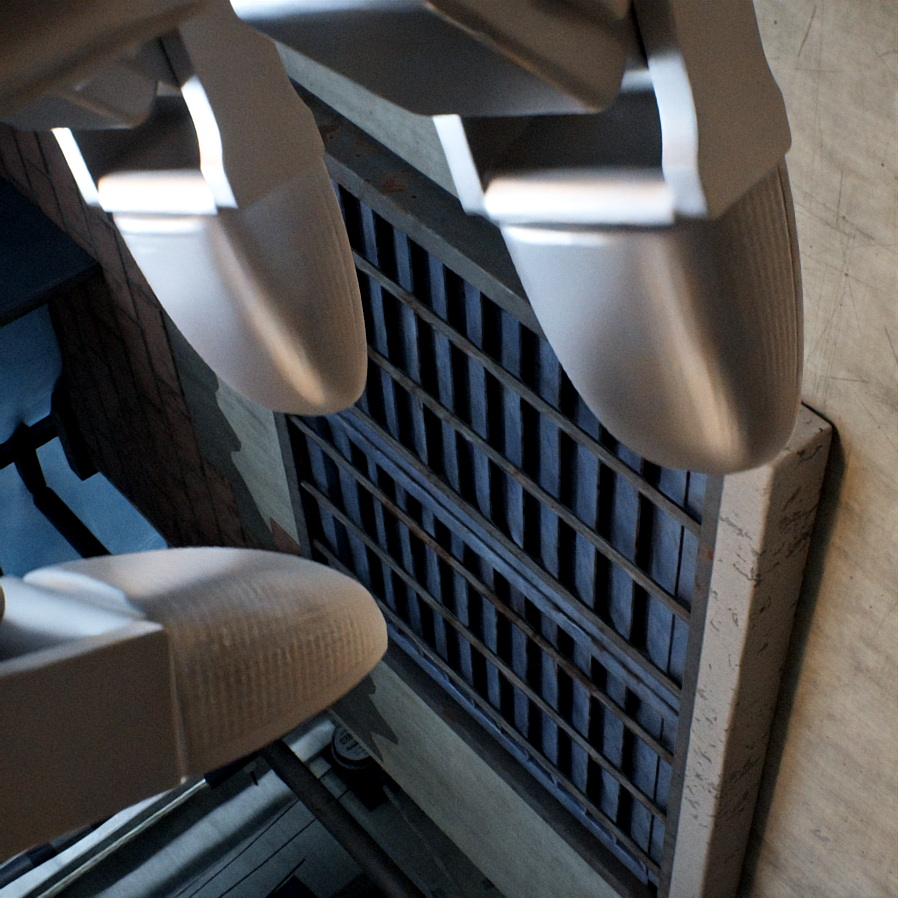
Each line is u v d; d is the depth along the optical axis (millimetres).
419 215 1390
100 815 123
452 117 136
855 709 1345
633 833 1880
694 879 1642
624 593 1530
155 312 2246
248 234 167
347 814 2647
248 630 135
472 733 2045
